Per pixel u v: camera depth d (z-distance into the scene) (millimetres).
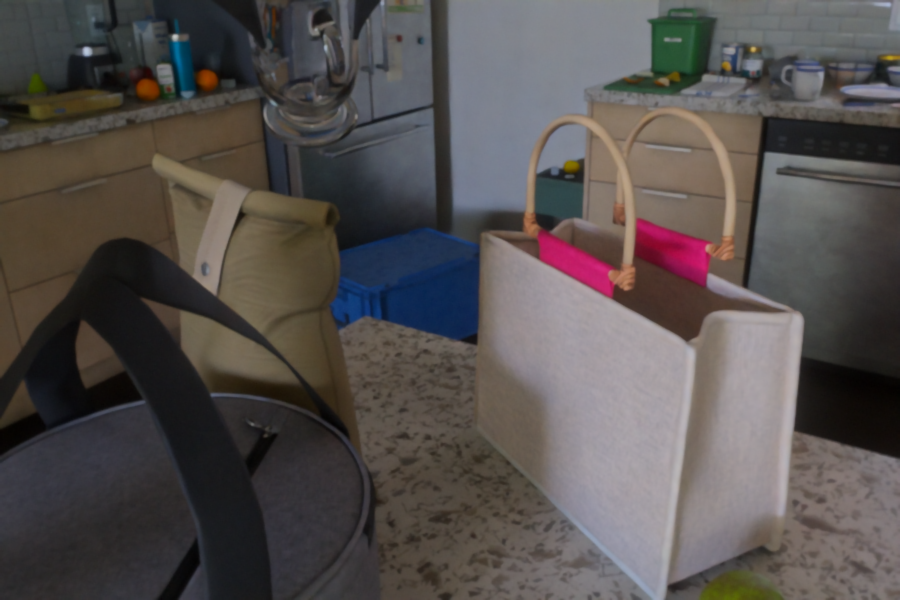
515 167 3968
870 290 2674
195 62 3357
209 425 478
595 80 3602
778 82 3008
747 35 3193
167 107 2838
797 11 3071
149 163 2856
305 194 3287
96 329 468
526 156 3915
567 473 736
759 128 2699
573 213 3574
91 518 547
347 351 1071
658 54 3211
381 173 3659
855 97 2602
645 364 623
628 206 607
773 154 2701
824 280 2743
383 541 727
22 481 589
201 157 3021
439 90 4061
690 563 661
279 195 687
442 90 4052
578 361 696
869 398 2740
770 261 2821
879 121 2475
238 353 734
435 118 4129
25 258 2556
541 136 690
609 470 679
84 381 2896
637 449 643
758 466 664
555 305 717
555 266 714
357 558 531
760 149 2740
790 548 708
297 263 684
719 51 3270
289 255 686
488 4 3764
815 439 861
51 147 2554
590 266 661
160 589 487
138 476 590
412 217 3919
